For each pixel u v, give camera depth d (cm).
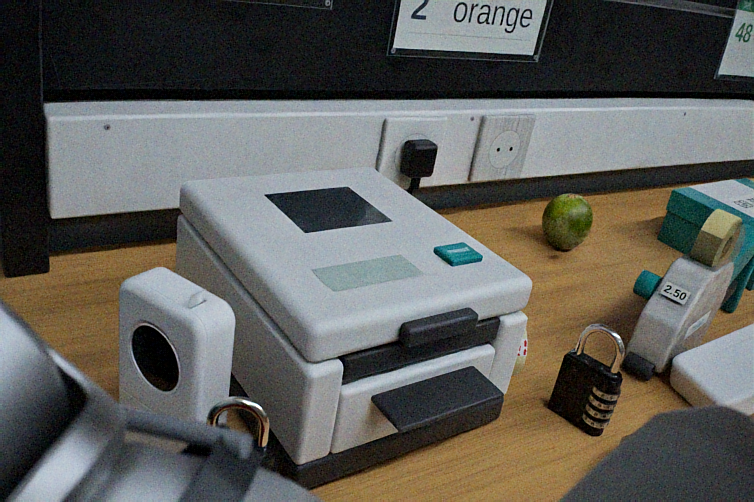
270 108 71.5
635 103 102.0
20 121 59.3
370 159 79.1
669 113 104.4
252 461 18.3
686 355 65.9
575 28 90.5
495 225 94.4
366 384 46.4
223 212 53.3
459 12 79.8
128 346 44.9
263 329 47.3
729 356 65.1
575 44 91.8
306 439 45.1
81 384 16.8
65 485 14.4
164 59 65.1
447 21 79.5
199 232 55.1
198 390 42.5
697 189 97.5
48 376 16.0
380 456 50.4
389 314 44.9
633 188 117.4
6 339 15.2
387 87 79.4
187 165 67.9
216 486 17.0
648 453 18.9
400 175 81.3
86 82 62.4
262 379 48.5
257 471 18.5
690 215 94.2
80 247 73.9
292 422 45.4
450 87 84.1
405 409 46.0
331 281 46.6
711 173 132.0
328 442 46.5
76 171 62.6
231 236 50.5
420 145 78.0
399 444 51.1
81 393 18.4
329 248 50.9
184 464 17.3
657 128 104.5
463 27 81.0
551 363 67.2
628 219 104.3
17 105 58.6
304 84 73.7
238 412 54.3
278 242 50.4
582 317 76.0
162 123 64.8
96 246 72.7
